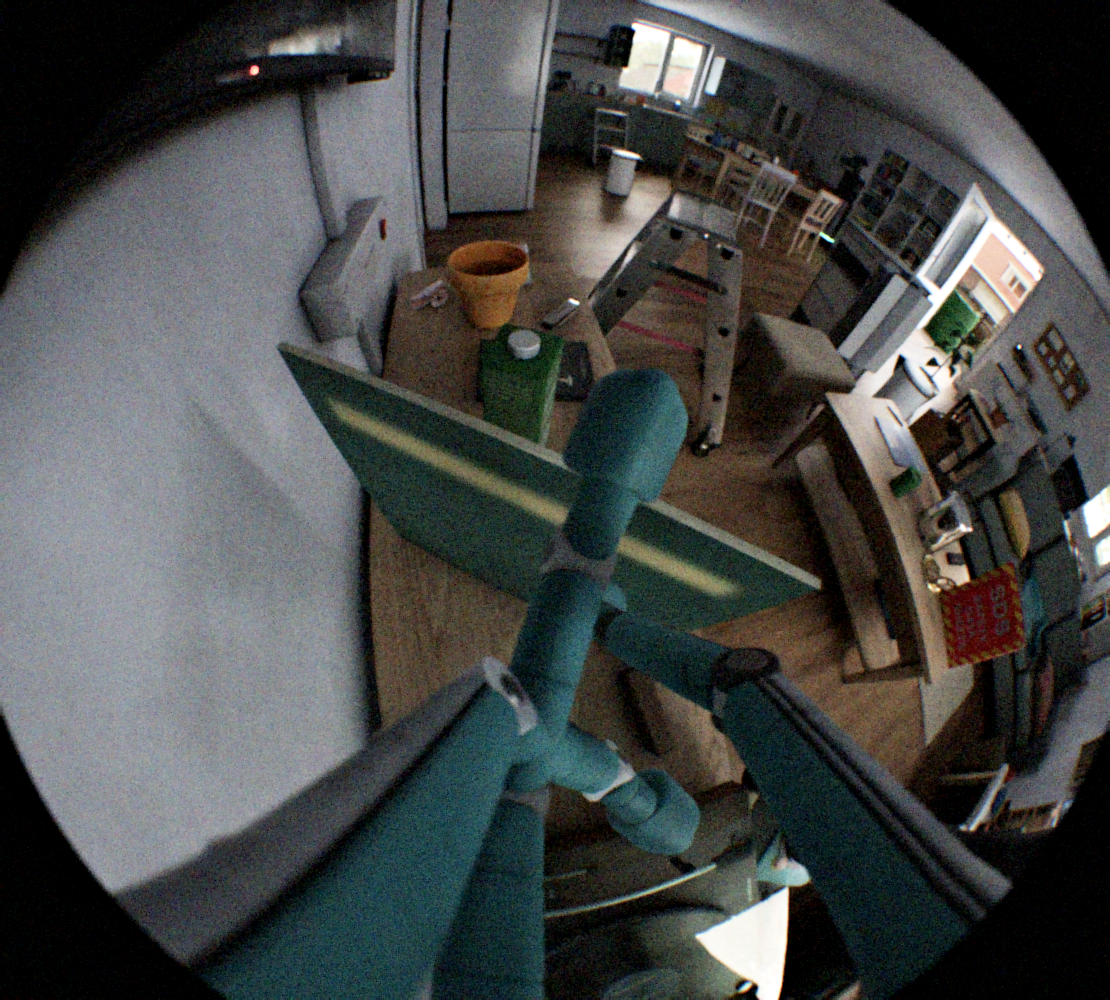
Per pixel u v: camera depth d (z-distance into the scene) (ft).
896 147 5.627
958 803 1.923
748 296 6.660
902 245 8.006
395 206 2.118
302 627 0.857
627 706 1.263
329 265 0.973
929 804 2.268
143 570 0.319
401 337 1.963
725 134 10.127
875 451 3.047
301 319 0.950
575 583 0.227
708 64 7.435
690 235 2.283
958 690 3.170
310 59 0.224
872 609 3.283
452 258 1.745
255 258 0.611
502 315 1.979
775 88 7.829
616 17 5.464
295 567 0.884
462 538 0.999
